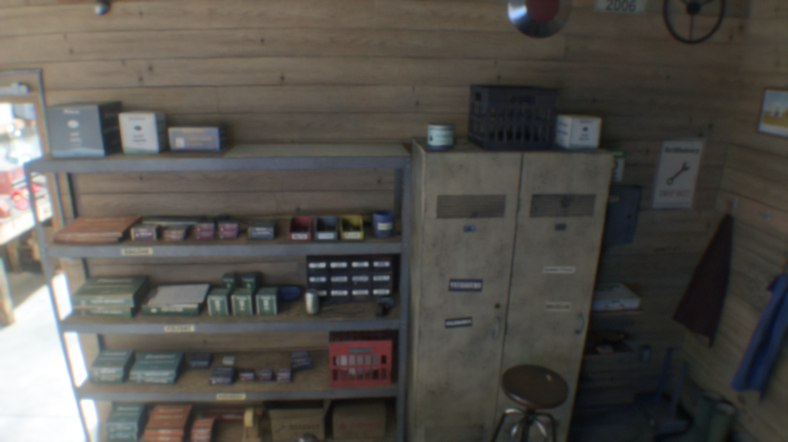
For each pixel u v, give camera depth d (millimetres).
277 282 2848
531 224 2359
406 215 2359
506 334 2530
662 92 2670
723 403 2806
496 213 2330
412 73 2549
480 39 2520
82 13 2337
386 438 2857
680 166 2810
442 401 2635
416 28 2482
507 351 2568
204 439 2761
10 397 3241
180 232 2382
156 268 2770
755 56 2541
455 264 2393
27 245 5248
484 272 2418
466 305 2466
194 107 2520
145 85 2467
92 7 2333
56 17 2331
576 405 3284
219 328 2473
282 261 2812
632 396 3302
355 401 2921
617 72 2620
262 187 2674
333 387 2652
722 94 2700
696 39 2592
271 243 2372
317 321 2500
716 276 2724
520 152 2264
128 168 2198
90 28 2362
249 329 2486
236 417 2964
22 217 4301
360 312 2591
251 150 2390
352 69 2522
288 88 2527
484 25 2500
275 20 2422
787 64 2332
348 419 2807
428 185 2264
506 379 2306
